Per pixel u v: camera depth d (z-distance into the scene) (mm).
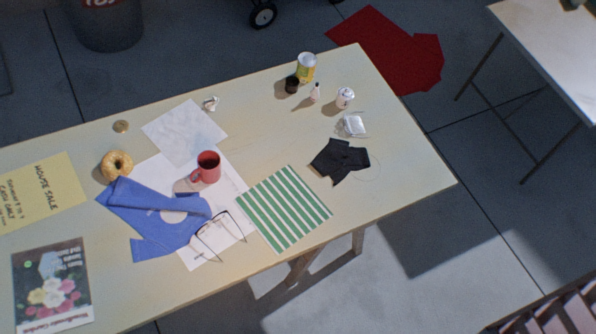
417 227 2575
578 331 1980
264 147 1815
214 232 1621
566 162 2920
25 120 2613
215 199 1682
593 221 2730
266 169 1768
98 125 1776
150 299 1487
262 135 1841
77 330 1417
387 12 3401
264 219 1665
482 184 2765
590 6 2510
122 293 1486
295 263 2392
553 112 3113
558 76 2219
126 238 1574
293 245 1632
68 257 1517
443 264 2486
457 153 2855
